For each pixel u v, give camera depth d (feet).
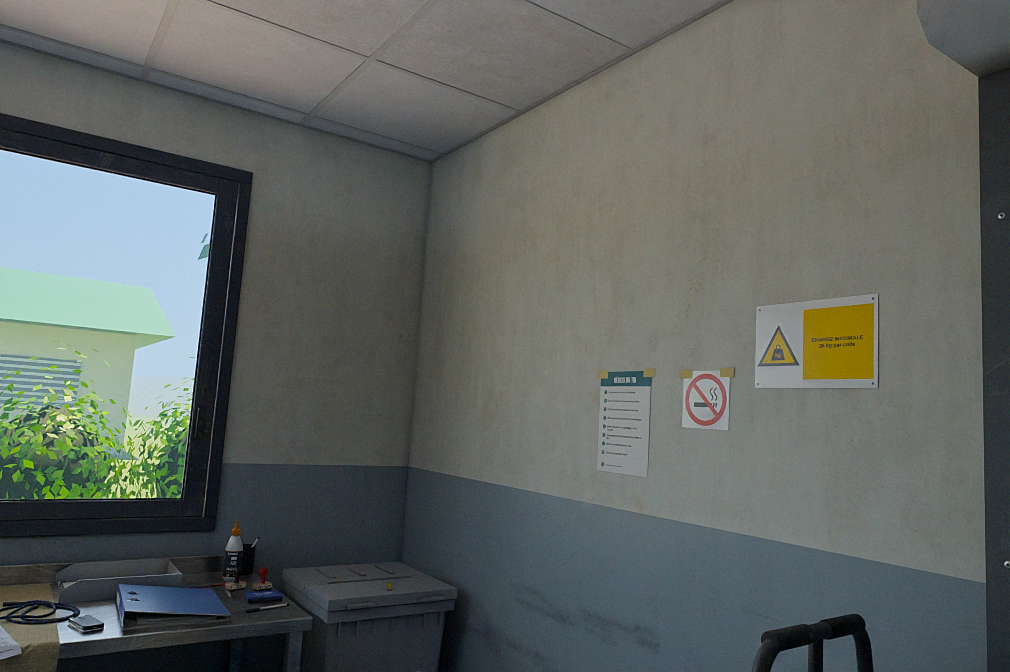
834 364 5.162
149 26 7.470
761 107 5.971
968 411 4.407
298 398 9.607
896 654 4.586
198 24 7.367
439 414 9.871
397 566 9.497
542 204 8.424
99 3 7.088
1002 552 3.962
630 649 6.466
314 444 9.690
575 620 7.112
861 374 4.988
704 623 5.836
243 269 9.308
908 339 4.757
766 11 6.045
